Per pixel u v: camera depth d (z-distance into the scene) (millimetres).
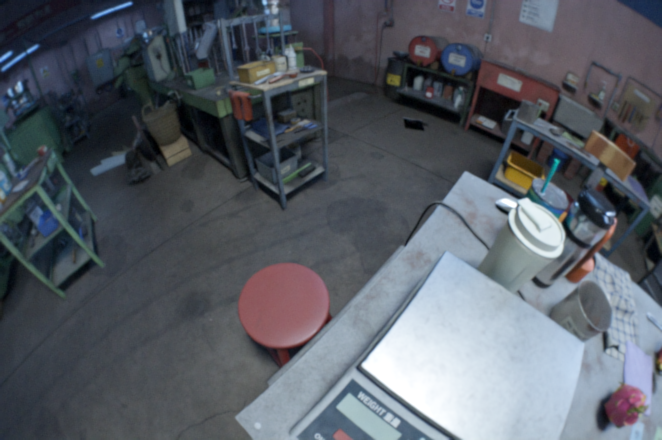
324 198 1718
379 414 201
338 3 3114
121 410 710
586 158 862
